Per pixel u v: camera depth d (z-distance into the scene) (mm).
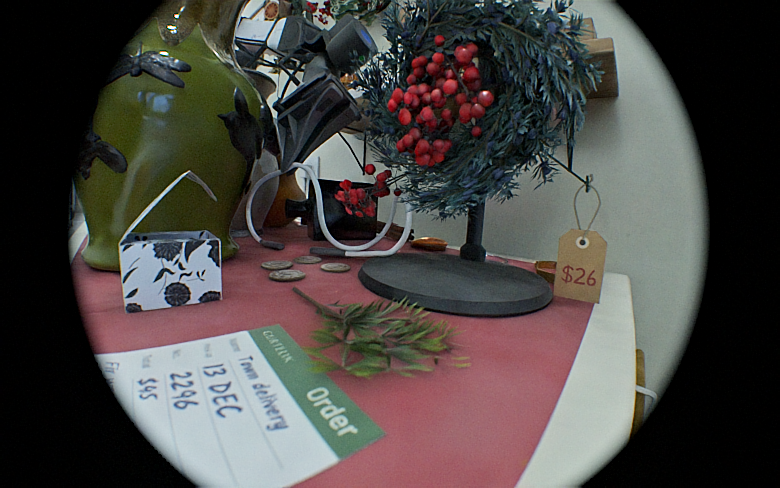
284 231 552
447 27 204
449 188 221
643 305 320
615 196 341
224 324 147
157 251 152
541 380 112
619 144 334
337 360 123
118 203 202
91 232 213
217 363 111
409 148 211
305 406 92
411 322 168
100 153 177
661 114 294
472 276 228
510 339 151
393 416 91
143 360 103
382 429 84
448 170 226
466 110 178
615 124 335
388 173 291
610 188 345
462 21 200
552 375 116
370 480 66
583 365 123
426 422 89
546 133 183
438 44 200
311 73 378
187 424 75
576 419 88
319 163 784
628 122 324
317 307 183
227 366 110
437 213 531
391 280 217
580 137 366
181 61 195
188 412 81
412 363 120
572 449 74
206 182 241
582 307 203
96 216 203
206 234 212
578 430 82
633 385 105
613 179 341
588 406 94
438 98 183
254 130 268
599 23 330
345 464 70
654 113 301
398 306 181
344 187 286
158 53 184
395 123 263
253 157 284
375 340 137
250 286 214
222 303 176
